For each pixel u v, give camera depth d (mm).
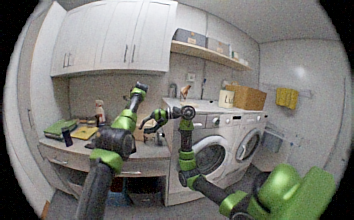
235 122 743
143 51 648
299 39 504
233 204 180
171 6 577
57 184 325
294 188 57
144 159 533
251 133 831
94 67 547
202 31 1029
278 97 1041
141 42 622
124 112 354
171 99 983
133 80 965
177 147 634
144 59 667
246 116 777
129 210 672
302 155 614
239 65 1091
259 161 1419
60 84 547
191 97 1208
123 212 619
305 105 673
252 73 1454
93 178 130
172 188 746
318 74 369
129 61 641
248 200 149
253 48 1345
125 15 503
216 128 695
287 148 920
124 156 238
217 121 647
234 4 656
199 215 722
